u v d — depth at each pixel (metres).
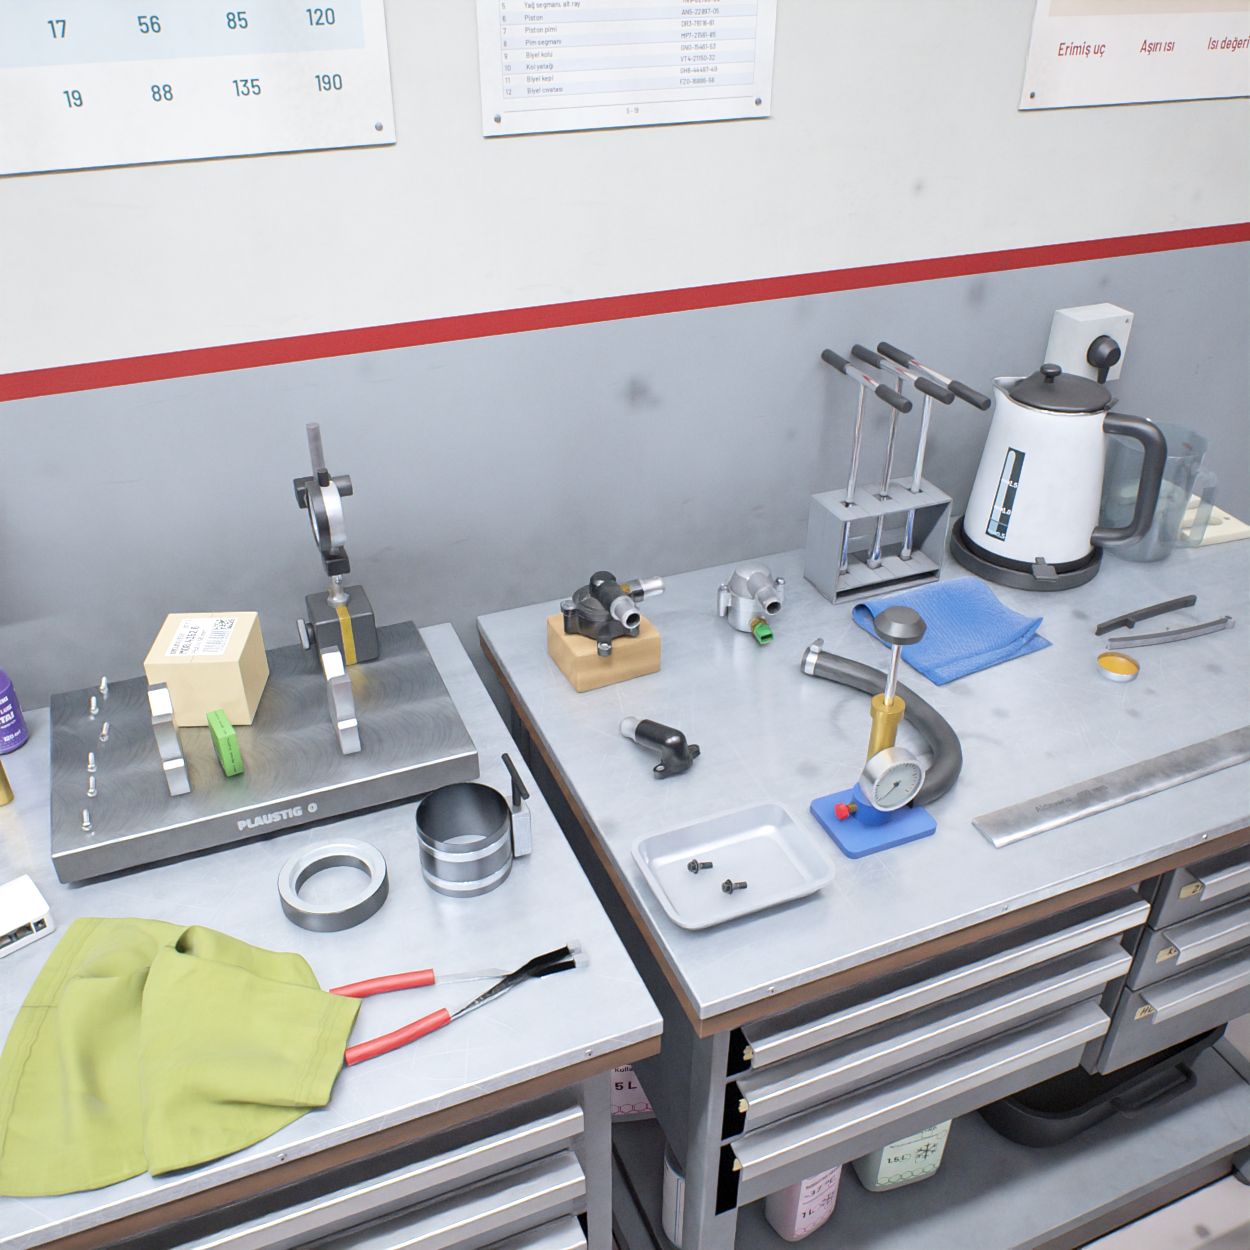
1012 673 1.243
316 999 0.858
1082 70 1.282
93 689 1.134
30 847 1.014
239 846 1.017
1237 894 1.191
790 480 1.417
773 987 0.899
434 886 0.972
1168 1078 1.607
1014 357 1.456
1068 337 1.431
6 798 1.057
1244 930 1.181
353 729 1.042
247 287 1.062
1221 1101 1.611
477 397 1.205
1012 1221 1.466
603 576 1.197
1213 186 1.442
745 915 0.953
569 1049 0.844
